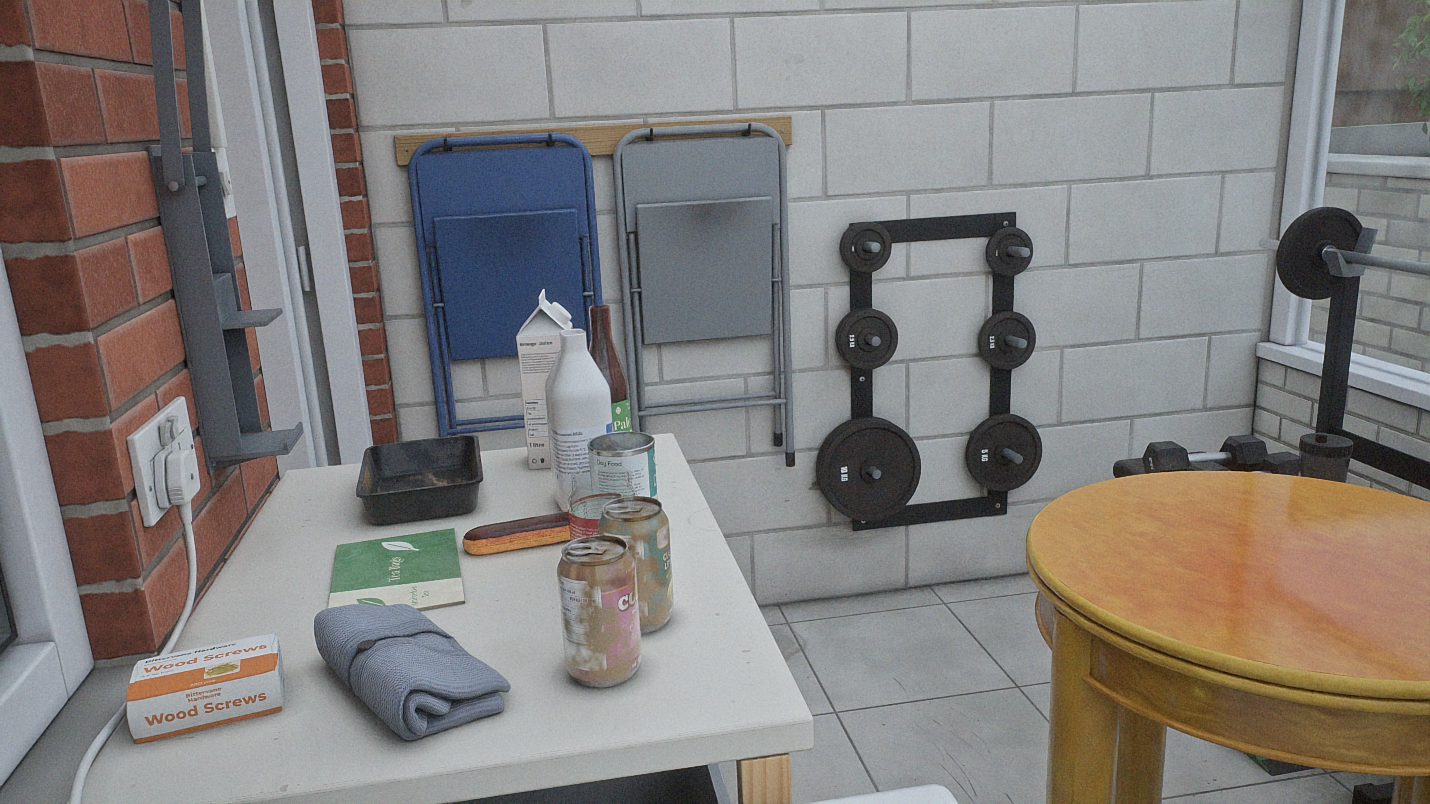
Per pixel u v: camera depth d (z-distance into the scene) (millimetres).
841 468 2808
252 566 1154
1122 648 1257
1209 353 3007
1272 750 1180
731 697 852
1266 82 2827
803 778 2202
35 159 842
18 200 847
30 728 828
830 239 2726
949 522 2996
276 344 2371
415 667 819
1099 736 1369
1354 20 5381
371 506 1236
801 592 2971
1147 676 1260
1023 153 2758
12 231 852
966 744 2291
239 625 1018
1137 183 2835
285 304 2352
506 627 987
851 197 2710
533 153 2487
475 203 2493
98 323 901
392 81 2447
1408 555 1388
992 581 3052
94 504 917
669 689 868
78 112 901
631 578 862
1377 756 1145
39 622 876
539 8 2463
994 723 2363
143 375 991
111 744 830
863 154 2684
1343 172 4652
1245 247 2940
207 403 1129
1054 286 2869
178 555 1038
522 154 2483
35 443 876
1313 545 1430
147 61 1083
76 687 910
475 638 969
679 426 2782
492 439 2703
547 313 1372
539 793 1202
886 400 2867
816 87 2621
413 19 2421
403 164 2480
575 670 870
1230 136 2847
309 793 761
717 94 2583
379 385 2539
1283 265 2484
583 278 2594
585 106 2536
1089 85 2742
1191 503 1592
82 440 902
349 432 2494
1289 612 1253
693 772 1189
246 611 1046
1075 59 2721
